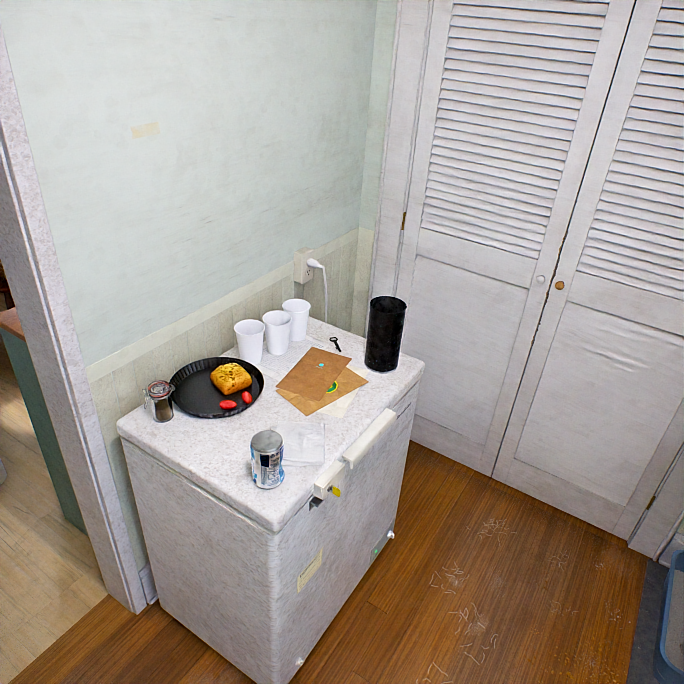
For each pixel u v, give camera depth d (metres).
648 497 1.958
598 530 2.143
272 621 1.296
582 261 1.726
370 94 1.866
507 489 2.299
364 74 1.797
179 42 1.151
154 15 1.079
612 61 1.442
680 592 1.867
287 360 1.542
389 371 1.522
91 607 1.738
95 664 1.592
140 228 1.236
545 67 1.544
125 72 1.069
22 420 2.454
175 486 1.253
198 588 1.461
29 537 1.941
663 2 1.336
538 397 2.035
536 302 1.868
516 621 1.797
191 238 1.385
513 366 2.030
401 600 1.836
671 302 1.627
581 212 1.657
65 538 1.949
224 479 1.152
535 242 1.795
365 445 1.294
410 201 1.964
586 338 1.834
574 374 1.914
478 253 1.907
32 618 1.693
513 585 1.912
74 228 1.095
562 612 1.834
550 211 1.721
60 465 1.779
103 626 1.685
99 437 1.325
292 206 1.712
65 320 1.129
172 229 1.320
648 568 2.000
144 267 1.286
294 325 1.590
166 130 1.203
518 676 1.645
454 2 1.595
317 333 1.680
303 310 1.638
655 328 1.706
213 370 1.478
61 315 1.117
